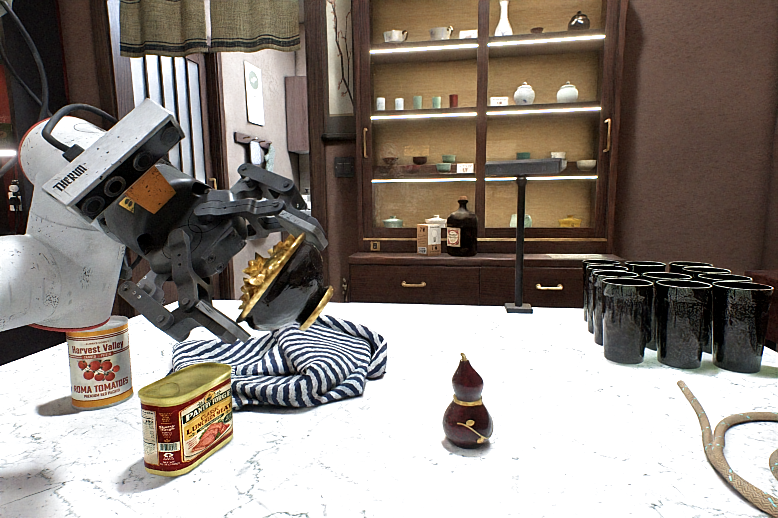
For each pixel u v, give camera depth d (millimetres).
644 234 2000
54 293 428
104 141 324
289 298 306
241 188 393
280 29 2180
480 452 536
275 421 614
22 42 2096
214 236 361
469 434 528
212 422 533
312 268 316
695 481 485
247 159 3985
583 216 2009
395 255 1797
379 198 2135
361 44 1811
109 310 500
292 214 359
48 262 425
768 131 1886
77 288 449
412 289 1747
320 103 2129
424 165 1983
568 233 1800
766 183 1909
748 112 1888
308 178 5162
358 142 1855
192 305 329
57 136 435
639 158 1966
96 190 315
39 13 2177
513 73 1982
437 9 1997
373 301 1776
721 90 1892
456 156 2059
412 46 1824
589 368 791
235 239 367
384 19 2035
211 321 324
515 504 447
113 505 455
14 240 418
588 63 1934
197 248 358
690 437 570
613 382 732
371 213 1887
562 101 1853
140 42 2289
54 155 423
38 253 422
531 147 2007
